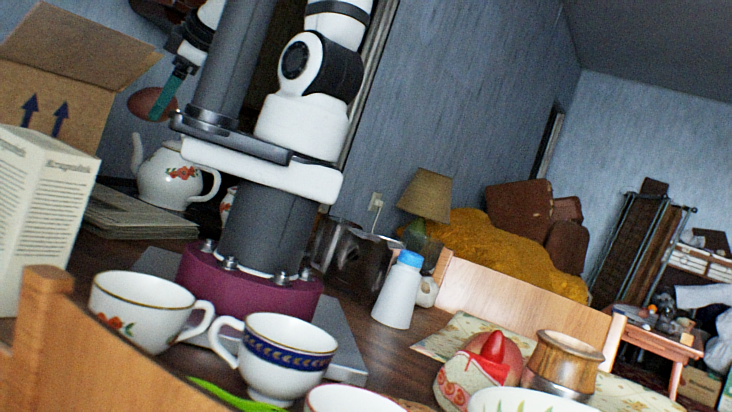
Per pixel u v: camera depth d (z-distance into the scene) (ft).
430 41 9.335
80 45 2.412
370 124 8.327
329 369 2.122
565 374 2.294
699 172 21.144
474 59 11.463
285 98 2.359
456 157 12.267
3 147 1.849
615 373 15.398
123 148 4.645
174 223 3.415
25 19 2.183
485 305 4.182
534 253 10.902
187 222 3.554
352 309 3.150
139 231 3.096
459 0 9.905
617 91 22.414
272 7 2.300
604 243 21.919
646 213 18.433
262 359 1.737
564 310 4.039
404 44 8.542
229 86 2.237
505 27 12.642
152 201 4.024
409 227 9.284
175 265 2.664
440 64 9.989
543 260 11.157
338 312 2.784
